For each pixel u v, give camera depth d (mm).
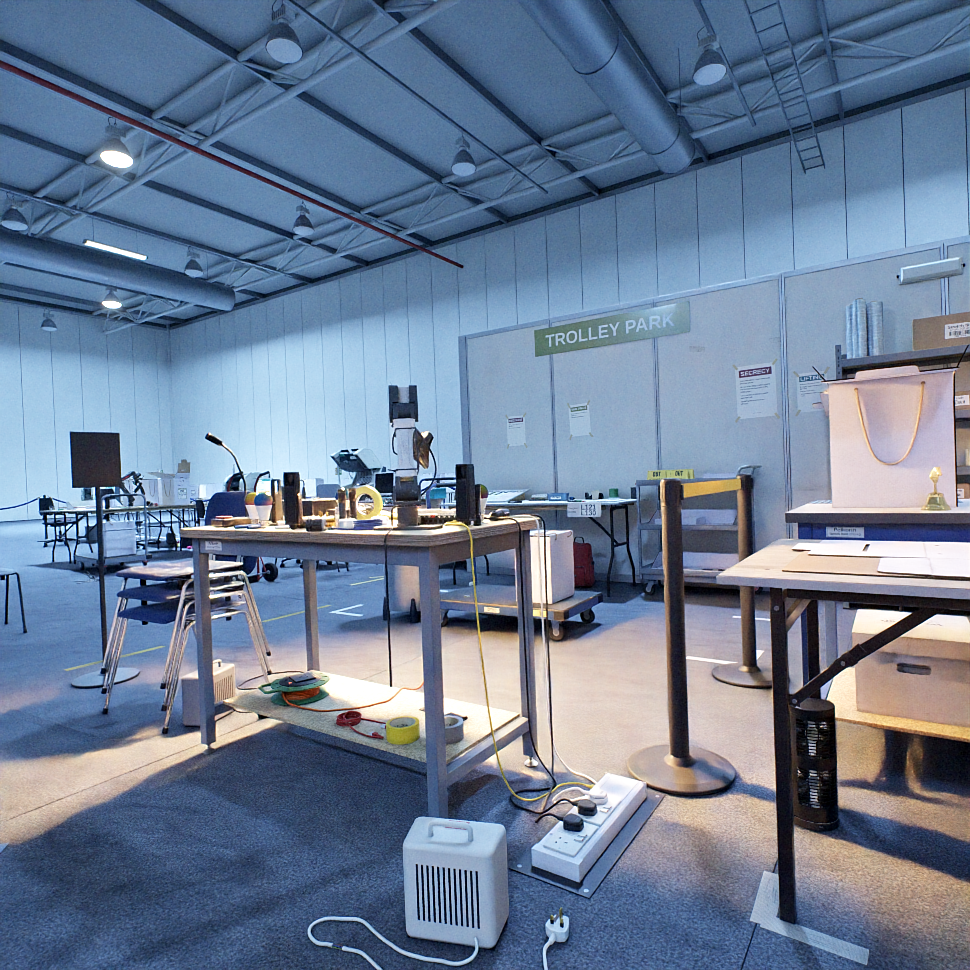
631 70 9857
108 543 7644
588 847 1564
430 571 1677
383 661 3416
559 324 5911
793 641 3505
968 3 10759
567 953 1278
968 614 3970
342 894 1488
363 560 1820
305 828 1781
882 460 1999
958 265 4158
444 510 2230
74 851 1710
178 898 1496
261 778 2097
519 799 1897
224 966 1278
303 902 1465
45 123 13408
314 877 1557
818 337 4699
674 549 2000
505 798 1906
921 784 1896
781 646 1331
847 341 4426
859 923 1331
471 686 2949
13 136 13562
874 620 2158
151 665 3509
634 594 5038
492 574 6371
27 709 2862
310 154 15069
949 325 3967
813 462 4745
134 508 8877
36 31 10742
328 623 4403
